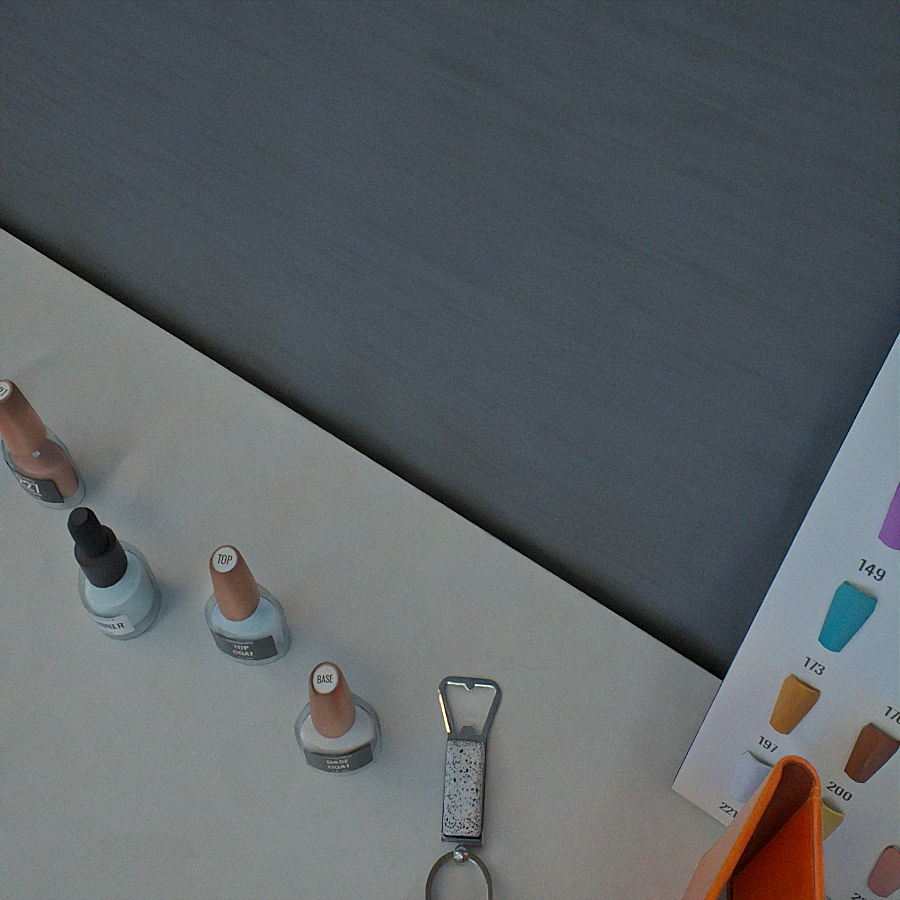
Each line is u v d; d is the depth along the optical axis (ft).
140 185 1.674
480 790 1.452
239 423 1.804
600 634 1.606
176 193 1.623
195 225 1.657
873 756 1.198
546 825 1.464
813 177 0.928
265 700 1.555
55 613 1.628
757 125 0.924
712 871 1.150
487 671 1.576
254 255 1.612
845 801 1.290
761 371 1.131
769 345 1.098
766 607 1.184
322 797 1.484
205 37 1.308
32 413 1.582
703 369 1.183
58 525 1.705
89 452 1.775
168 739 1.527
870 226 0.928
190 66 1.369
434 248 1.326
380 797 1.483
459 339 1.435
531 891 1.421
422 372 1.555
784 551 1.330
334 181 1.354
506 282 1.286
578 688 1.562
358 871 1.434
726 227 1.023
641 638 1.602
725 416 1.217
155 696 1.560
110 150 1.653
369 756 1.460
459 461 1.678
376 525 1.702
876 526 1.039
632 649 1.593
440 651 1.592
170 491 1.736
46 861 1.445
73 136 1.694
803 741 1.273
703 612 1.551
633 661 1.584
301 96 1.275
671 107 0.964
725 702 1.316
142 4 1.339
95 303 1.939
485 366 1.443
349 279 1.497
